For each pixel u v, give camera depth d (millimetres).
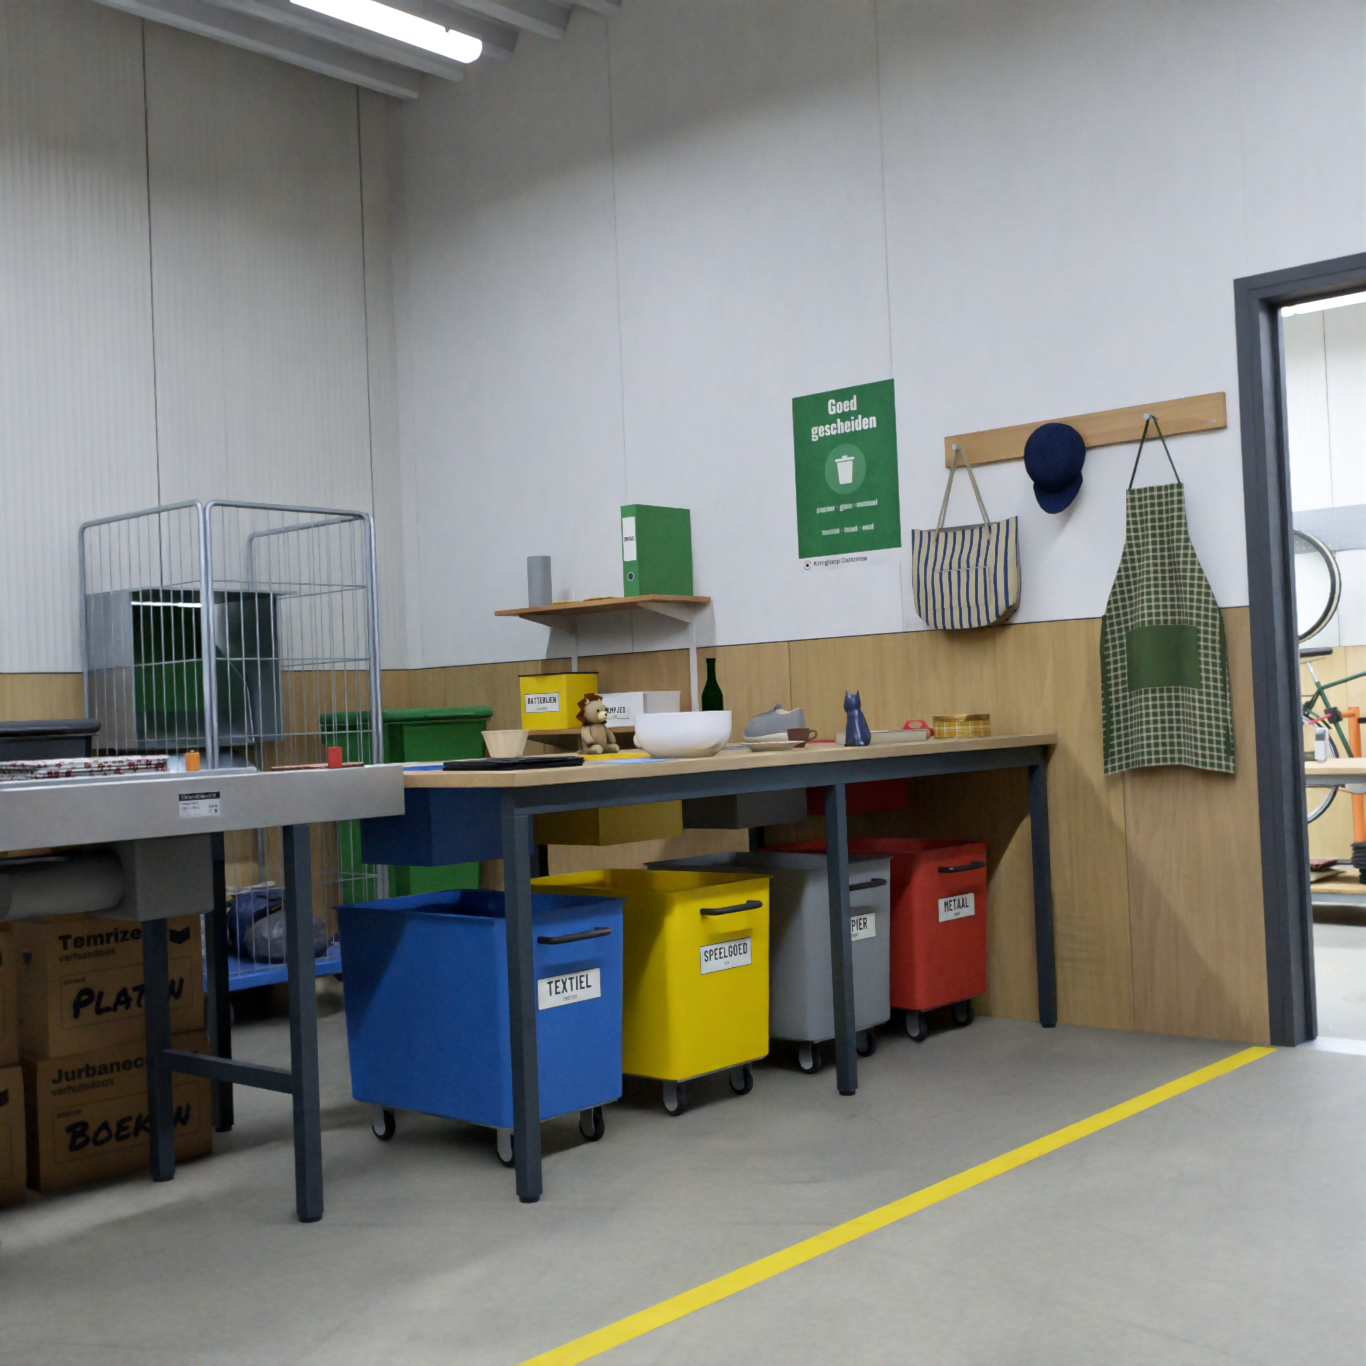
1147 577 4837
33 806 2976
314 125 6889
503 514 6726
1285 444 4744
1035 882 5083
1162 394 4883
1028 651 5180
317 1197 3383
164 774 3776
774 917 4553
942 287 5368
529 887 3475
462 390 6879
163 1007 3745
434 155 6977
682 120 6081
